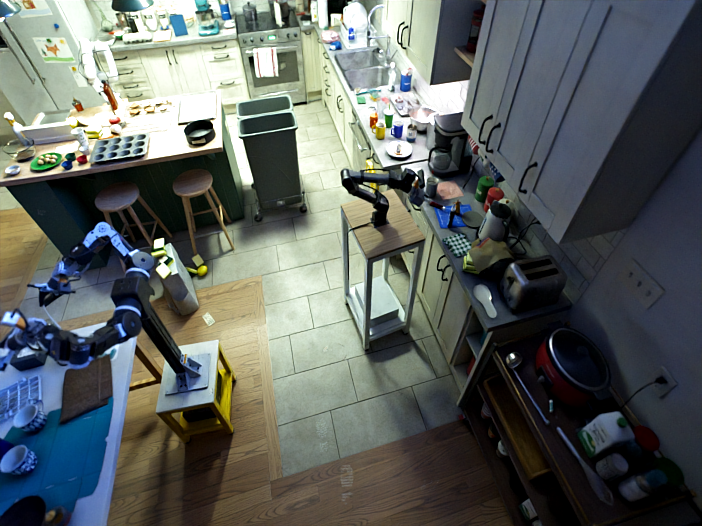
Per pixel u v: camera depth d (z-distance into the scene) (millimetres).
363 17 4002
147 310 1633
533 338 1888
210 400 2039
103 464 1583
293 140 3135
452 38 2163
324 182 4000
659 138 1195
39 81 3960
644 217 1448
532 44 1422
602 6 1118
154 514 2120
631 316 1580
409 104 3183
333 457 2289
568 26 1243
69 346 1296
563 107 1317
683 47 980
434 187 2353
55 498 1510
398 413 2452
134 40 4082
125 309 1525
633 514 1387
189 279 3081
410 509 2113
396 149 2712
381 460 2275
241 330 2864
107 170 2705
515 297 1783
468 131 1969
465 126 1989
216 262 3305
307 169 4151
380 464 2260
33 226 3628
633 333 1586
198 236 3206
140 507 2143
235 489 2188
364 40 4090
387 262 2840
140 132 2961
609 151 1174
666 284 1413
